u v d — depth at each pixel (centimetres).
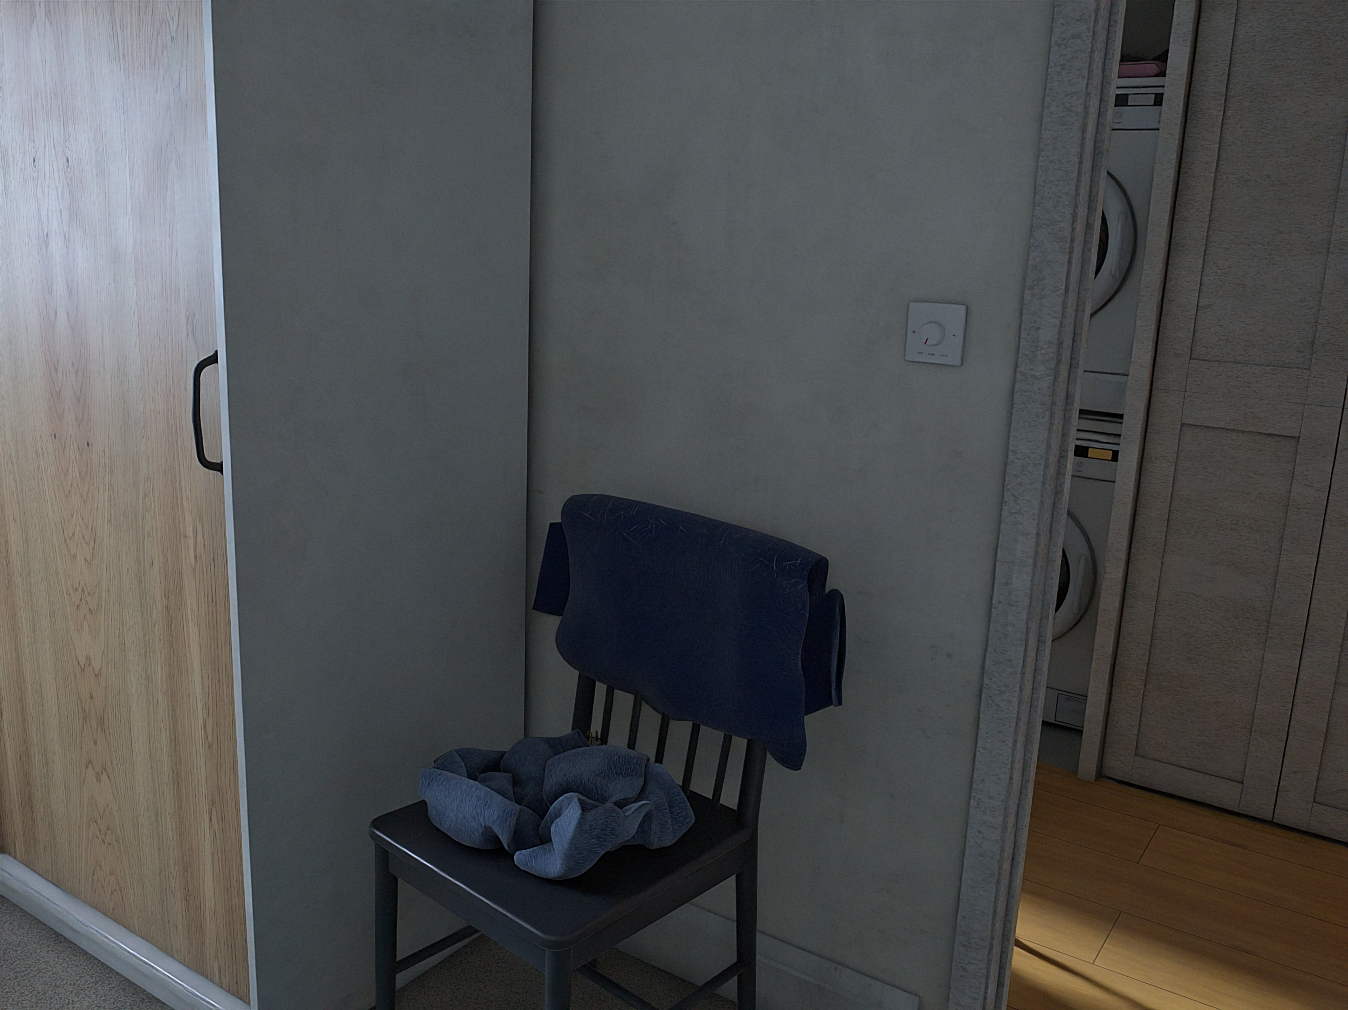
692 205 187.2
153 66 162.1
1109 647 289.7
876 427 175.7
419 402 188.6
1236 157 260.0
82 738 204.5
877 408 175.1
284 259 162.8
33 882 220.6
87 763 205.0
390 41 172.0
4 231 191.2
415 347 186.0
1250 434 267.9
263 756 173.6
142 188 168.1
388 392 182.8
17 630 211.2
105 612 193.1
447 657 203.8
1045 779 298.8
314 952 188.5
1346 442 256.6
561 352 207.1
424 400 189.5
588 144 196.5
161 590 182.6
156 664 187.0
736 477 191.1
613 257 197.4
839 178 172.4
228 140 152.6
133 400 178.2
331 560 178.6
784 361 182.6
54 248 183.6
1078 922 236.0
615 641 191.2
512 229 200.2
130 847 201.5
